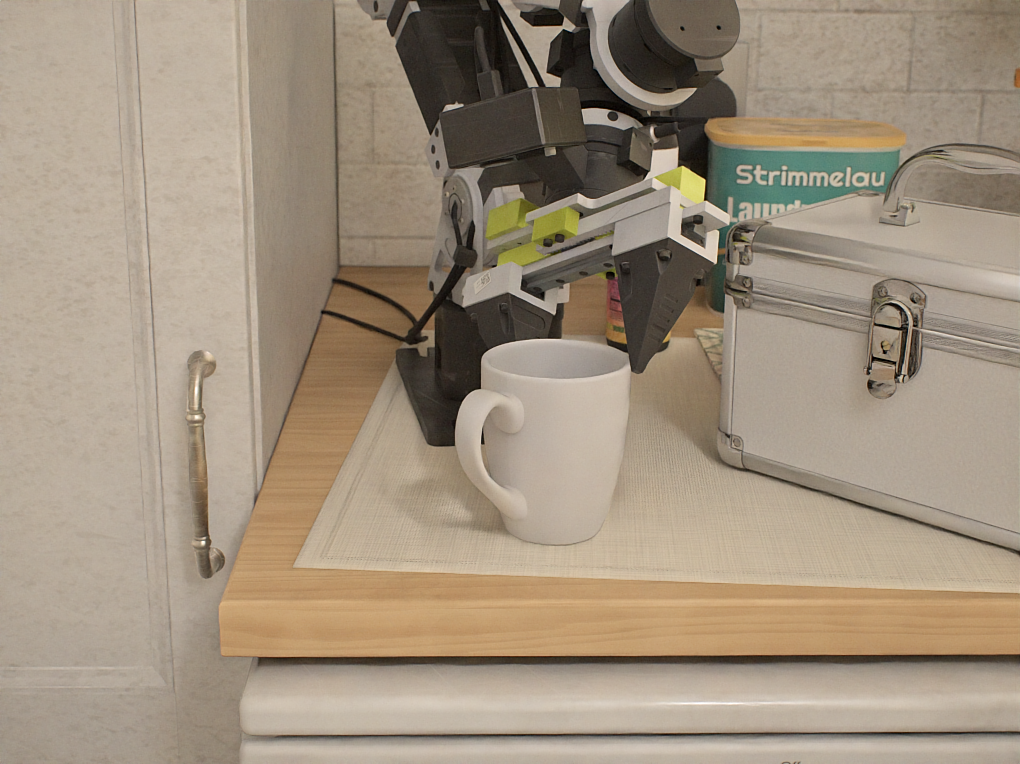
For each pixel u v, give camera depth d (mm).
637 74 861
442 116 838
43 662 973
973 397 836
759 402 939
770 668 801
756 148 1290
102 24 859
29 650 970
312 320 1272
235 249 891
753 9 1472
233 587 790
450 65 1062
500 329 909
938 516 868
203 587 952
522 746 771
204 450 893
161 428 921
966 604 787
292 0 1113
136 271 898
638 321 826
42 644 969
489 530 868
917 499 876
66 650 971
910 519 893
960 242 879
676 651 789
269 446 988
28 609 962
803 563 829
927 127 1512
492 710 766
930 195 1532
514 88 1073
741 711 770
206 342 907
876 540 861
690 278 826
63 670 973
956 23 1483
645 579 805
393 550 838
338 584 795
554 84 1487
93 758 985
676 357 1222
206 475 897
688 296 829
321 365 1188
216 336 906
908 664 808
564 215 865
